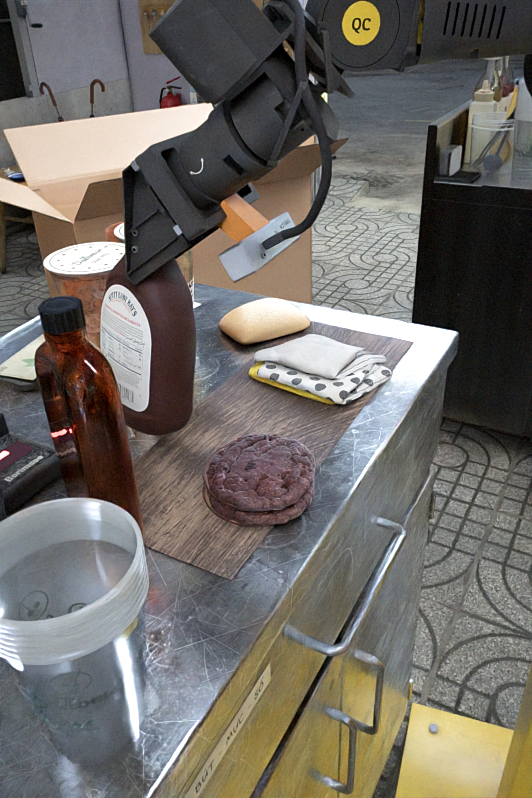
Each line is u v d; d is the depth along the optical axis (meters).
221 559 0.562
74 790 0.407
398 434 0.731
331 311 0.969
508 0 0.456
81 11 4.374
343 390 0.741
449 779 1.296
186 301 0.603
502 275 1.877
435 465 2.137
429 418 0.874
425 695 1.462
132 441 0.713
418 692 1.468
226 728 0.493
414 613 1.121
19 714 0.450
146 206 0.544
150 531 0.593
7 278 3.637
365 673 0.883
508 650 1.550
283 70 0.465
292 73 0.474
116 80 4.789
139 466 0.673
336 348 0.817
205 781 0.479
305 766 0.719
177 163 0.518
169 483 0.649
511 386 2.025
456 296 1.971
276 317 0.884
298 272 2.975
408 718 1.418
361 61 0.466
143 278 0.579
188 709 0.449
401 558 0.920
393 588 0.918
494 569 1.760
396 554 0.708
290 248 2.896
